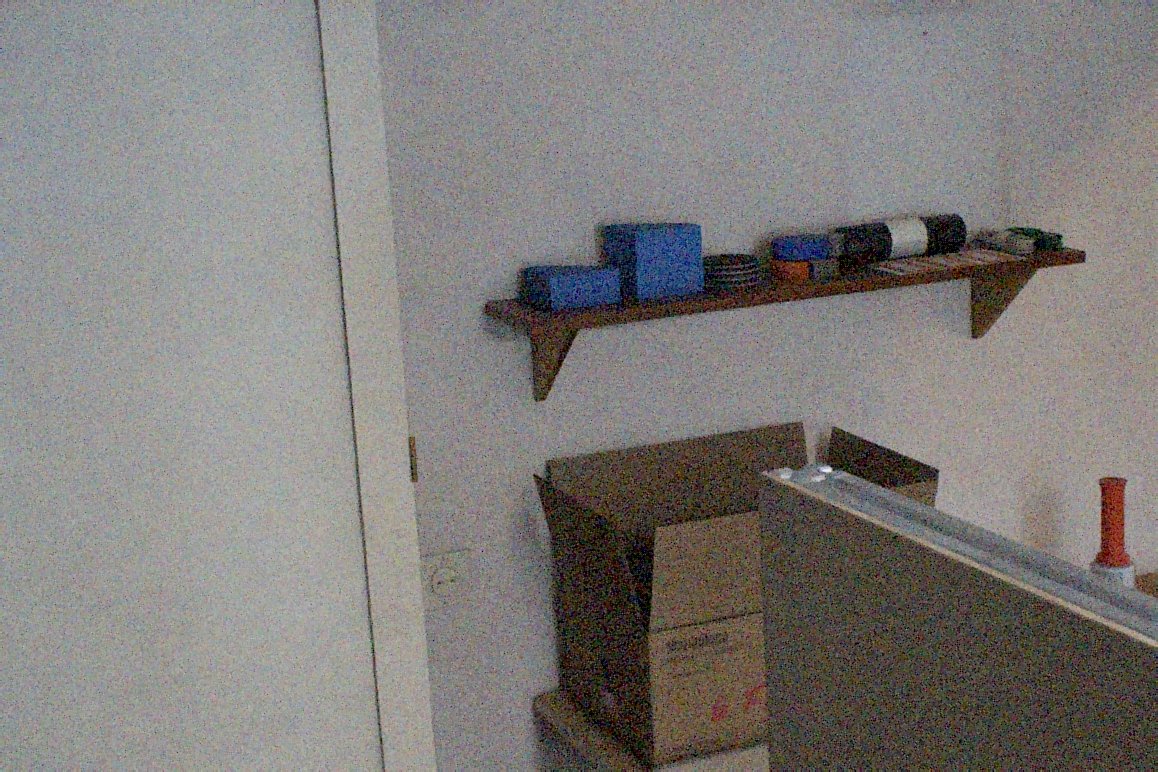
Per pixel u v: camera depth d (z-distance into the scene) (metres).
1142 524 3.216
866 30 2.864
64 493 2.018
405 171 2.648
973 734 0.799
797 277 2.744
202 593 2.091
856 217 2.915
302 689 2.153
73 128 1.954
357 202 2.067
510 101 2.684
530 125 2.701
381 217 2.079
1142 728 0.697
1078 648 0.725
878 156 2.910
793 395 2.931
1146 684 0.691
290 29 2.015
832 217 2.900
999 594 0.767
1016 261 2.806
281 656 2.137
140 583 2.064
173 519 2.065
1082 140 3.036
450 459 2.748
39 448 2.000
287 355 2.078
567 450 2.812
